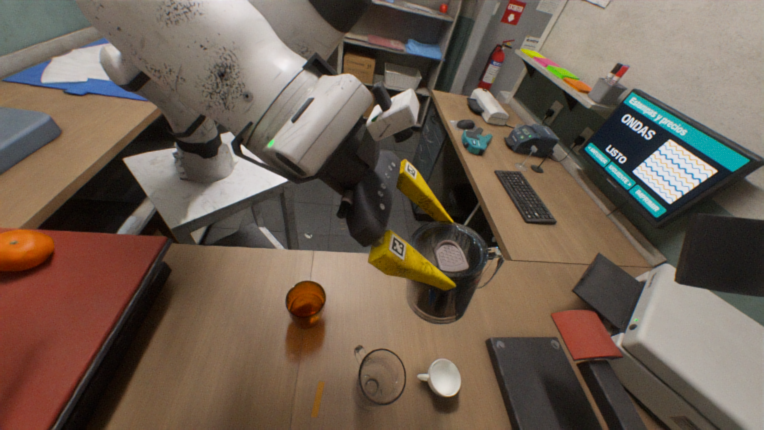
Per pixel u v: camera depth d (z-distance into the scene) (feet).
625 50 3.566
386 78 8.555
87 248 1.484
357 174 0.714
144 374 1.509
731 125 2.540
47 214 2.119
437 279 0.809
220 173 2.793
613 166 3.327
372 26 8.187
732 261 0.899
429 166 5.638
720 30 2.666
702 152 2.519
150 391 1.464
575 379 1.878
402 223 6.611
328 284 2.108
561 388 1.816
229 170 2.889
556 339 2.064
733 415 1.536
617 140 3.303
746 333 1.977
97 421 1.347
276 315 1.869
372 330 1.929
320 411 1.551
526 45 8.915
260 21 0.568
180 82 0.536
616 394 1.362
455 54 8.981
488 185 3.532
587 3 4.198
